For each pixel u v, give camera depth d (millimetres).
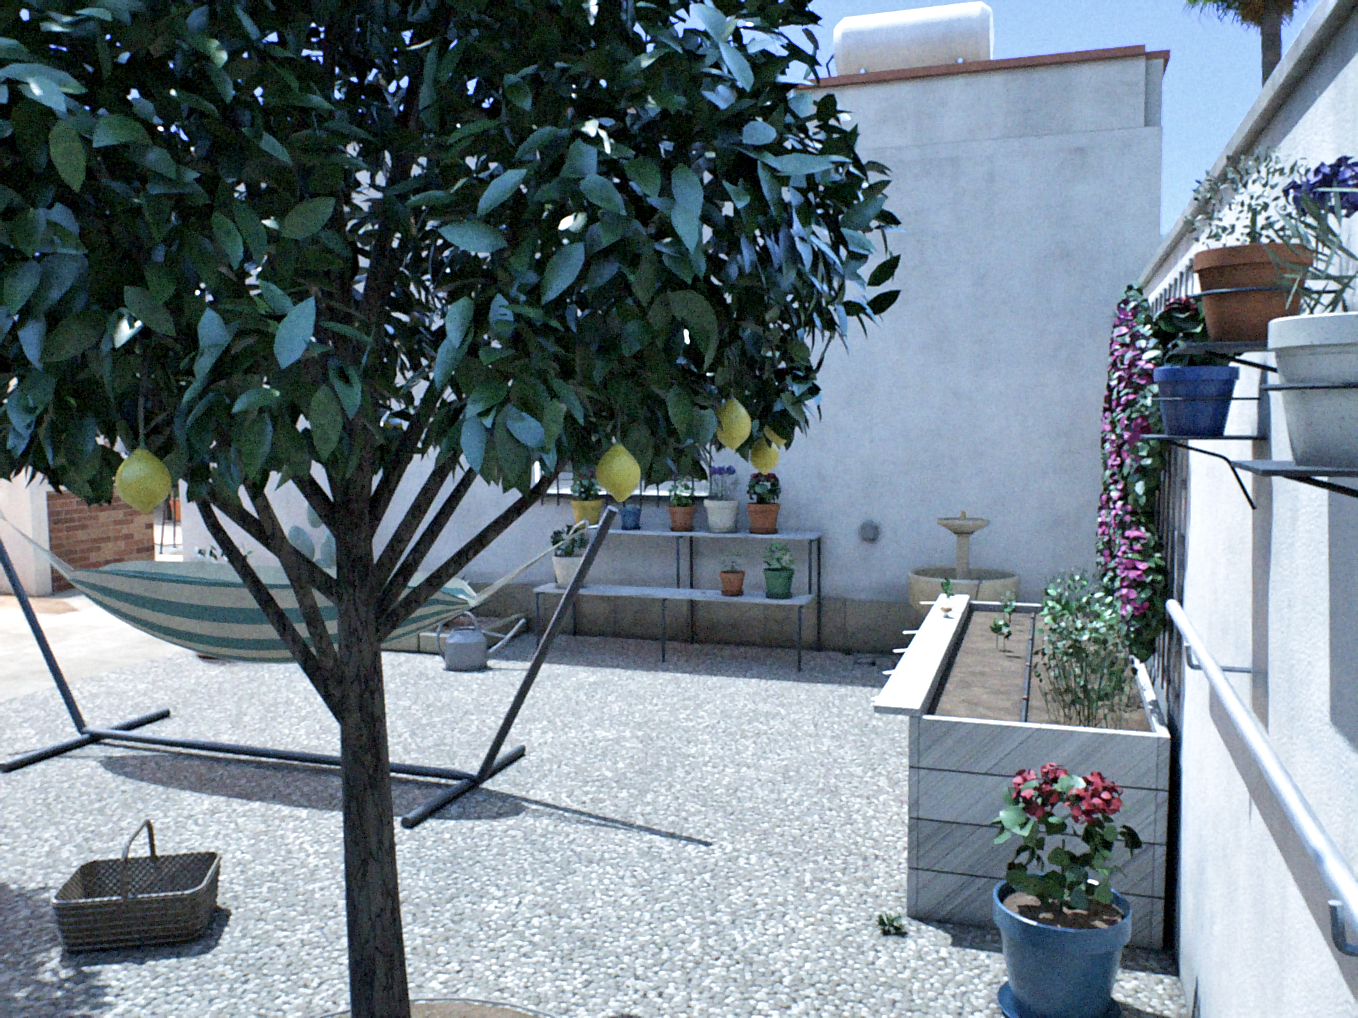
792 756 4645
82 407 1450
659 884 3391
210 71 1228
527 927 3111
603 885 3386
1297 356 879
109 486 1505
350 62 2272
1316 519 1482
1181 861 2830
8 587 9016
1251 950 1860
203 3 1745
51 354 1260
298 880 3435
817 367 2147
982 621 4694
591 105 1955
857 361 6491
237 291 1495
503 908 3232
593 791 4234
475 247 1376
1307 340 863
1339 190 843
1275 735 1714
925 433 6399
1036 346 6158
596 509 6876
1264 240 1890
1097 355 6058
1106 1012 2569
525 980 2818
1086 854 2690
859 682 5906
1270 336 911
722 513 6551
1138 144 5898
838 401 6548
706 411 1554
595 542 4005
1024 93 6062
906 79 6260
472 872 3490
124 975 2848
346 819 2121
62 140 1083
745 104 1390
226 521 8100
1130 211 5940
